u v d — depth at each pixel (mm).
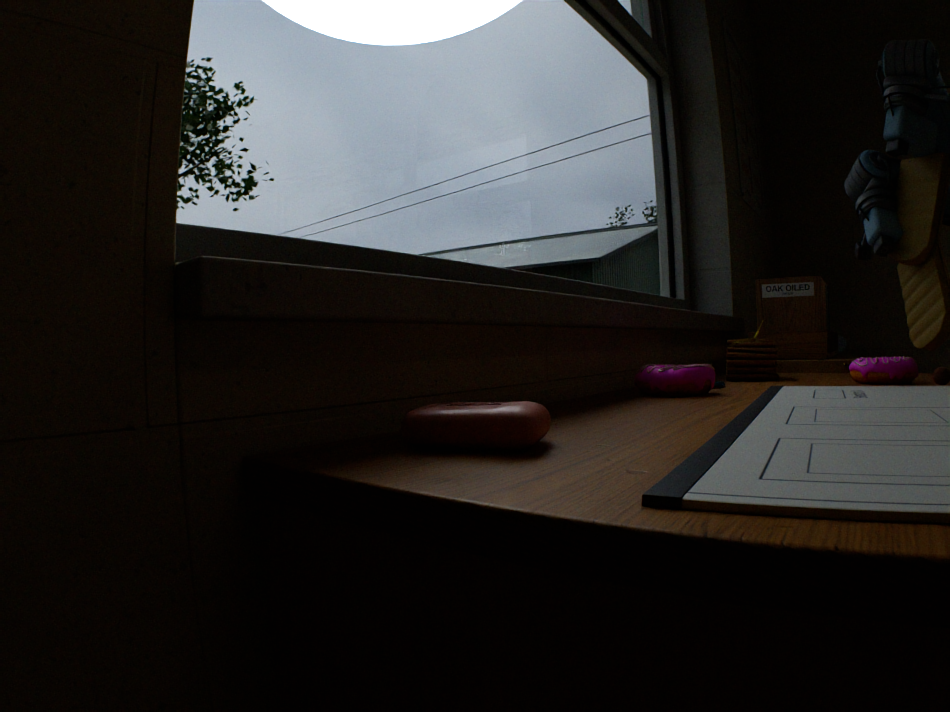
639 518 217
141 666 296
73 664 263
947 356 1720
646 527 206
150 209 314
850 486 219
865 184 811
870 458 266
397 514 277
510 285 824
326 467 328
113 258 296
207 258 315
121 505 297
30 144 254
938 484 205
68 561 269
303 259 543
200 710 323
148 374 314
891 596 152
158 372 319
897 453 271
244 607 358
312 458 355
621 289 1139
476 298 518
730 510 215
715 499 220
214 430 348
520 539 235
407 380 490
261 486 347
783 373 1060
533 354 650
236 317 333
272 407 384
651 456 336
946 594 142
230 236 480
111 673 280
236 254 485
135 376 307
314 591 335
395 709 298
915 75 692
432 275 692
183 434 331
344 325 436
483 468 321
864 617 157
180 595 322
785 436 350
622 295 1142
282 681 365
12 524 246
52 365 268
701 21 1455
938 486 202
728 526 198
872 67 1815
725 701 193
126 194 301
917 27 1695
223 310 324
